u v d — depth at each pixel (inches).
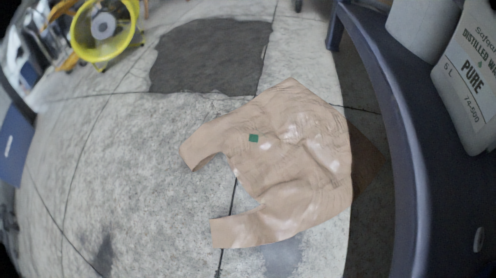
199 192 13.15
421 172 5.01
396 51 9.43
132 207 12.48
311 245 10.72
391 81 7.60
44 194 12.14
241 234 10.54
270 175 13.40
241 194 12.96
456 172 4.56
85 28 17.53
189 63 21.71
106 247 10.26
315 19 27.50
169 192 13.19
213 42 24.09
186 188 13.33
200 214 12.29
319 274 9.51
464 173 4.37
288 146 14.46
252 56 21.35
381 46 9.57
